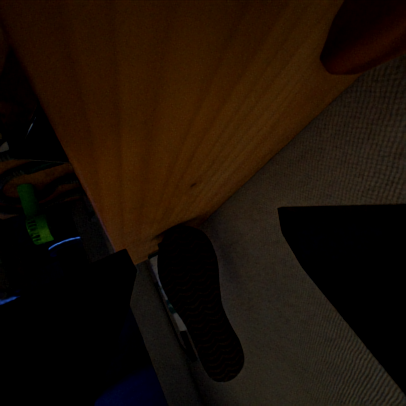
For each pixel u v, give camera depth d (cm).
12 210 77.6
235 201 31.2
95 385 5.1
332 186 17.8
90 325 5.3
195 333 31.5
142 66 6.2
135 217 19.3
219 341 32.0
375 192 15.2
